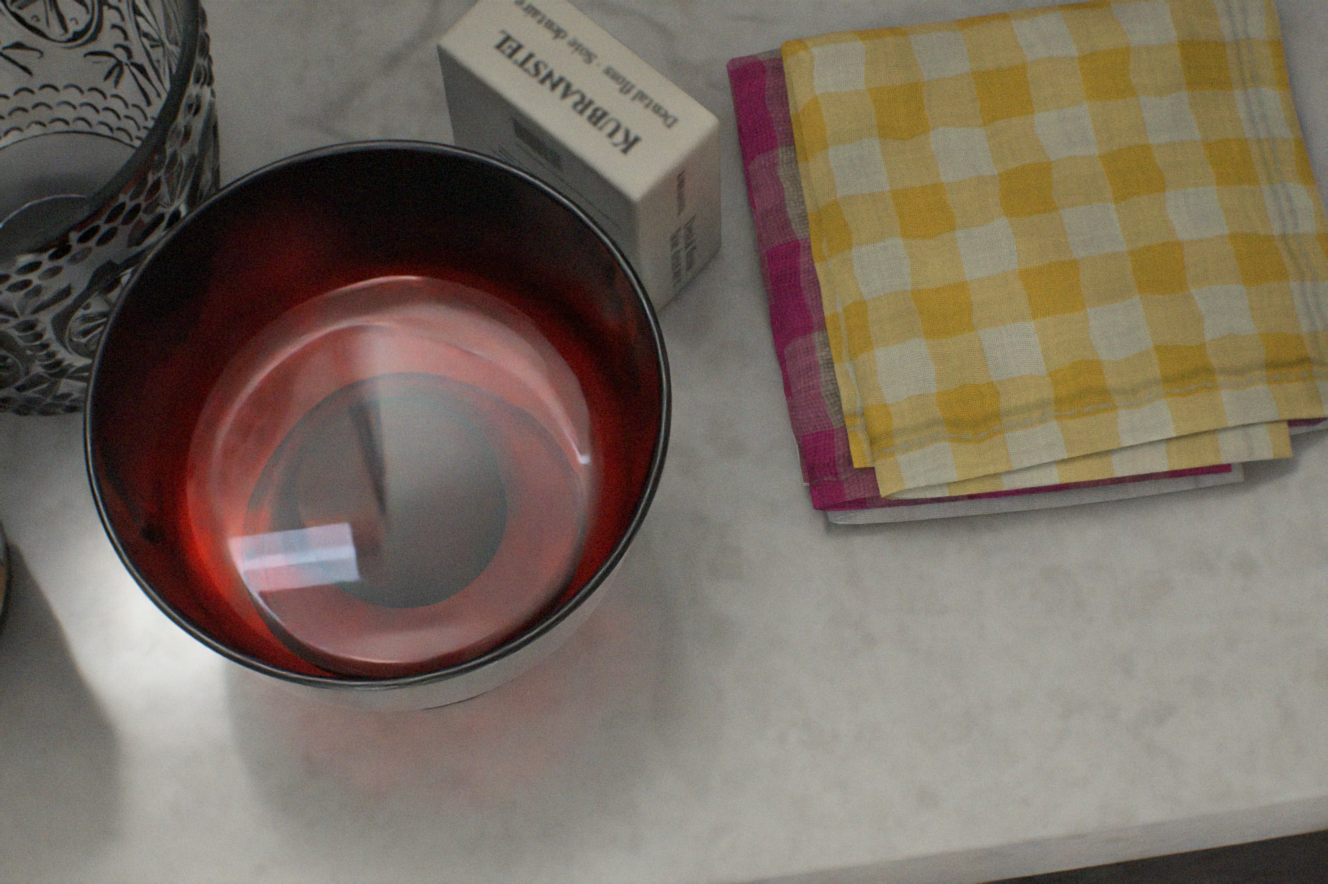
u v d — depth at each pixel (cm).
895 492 52.9
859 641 53.4
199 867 52.2
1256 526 53.9
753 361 55.3
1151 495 54.2
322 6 58.2
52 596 54.1
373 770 52.8
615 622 53.6
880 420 53.3
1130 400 53.5
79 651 53.7
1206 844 54.4
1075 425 53.4
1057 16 56.0
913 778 52.5
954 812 52.2
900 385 53.5
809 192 55.2
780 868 52.0
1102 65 55.7
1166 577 53.6
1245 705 52.7
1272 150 55.9
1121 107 55.5
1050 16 56.0
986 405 53.5
